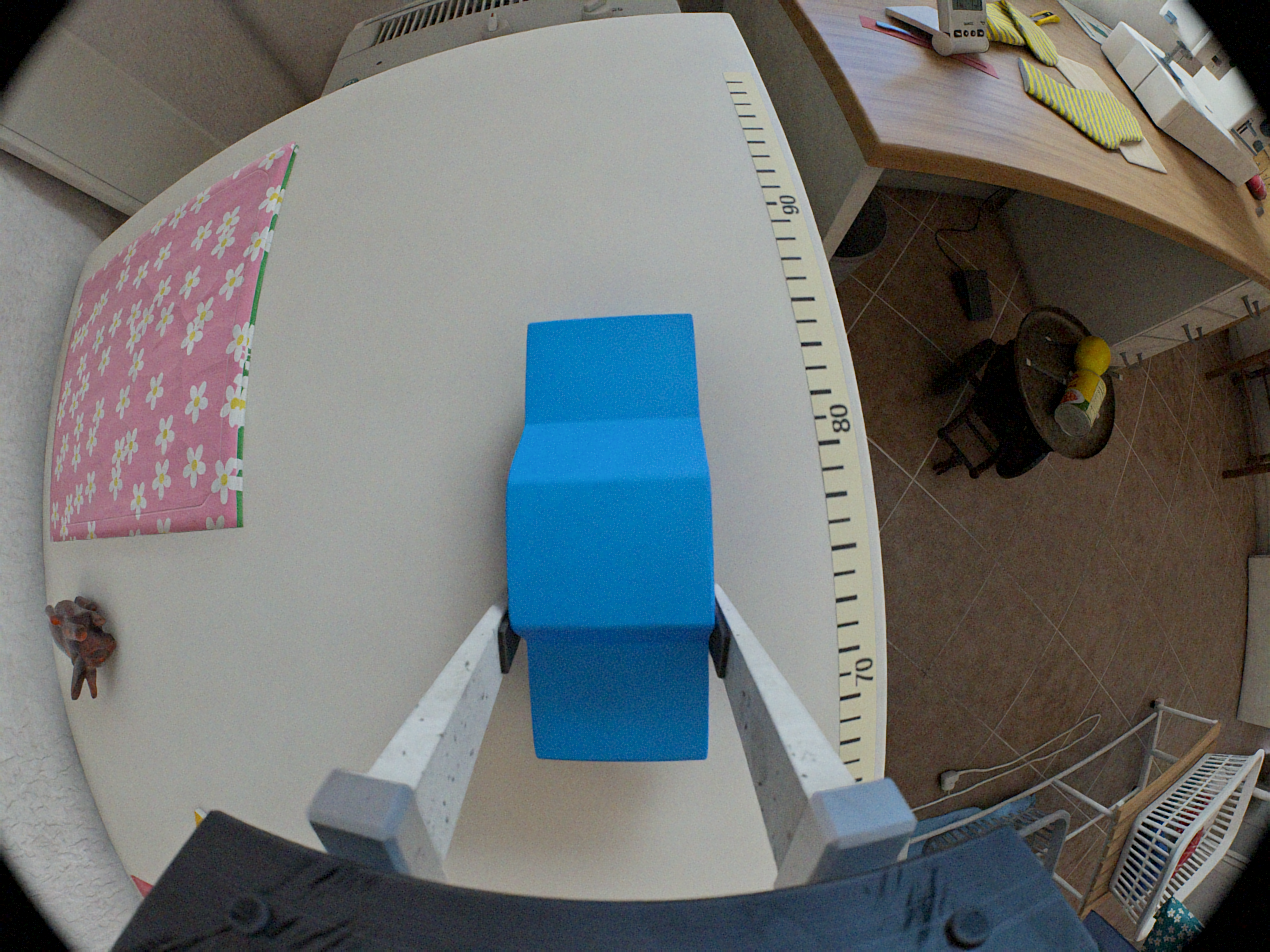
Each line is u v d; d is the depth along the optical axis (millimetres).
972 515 921
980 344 853
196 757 172
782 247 181
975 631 890
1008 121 248
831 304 177
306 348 191
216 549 184
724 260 182
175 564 185
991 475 927
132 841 166
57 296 212
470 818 163
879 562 165
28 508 192
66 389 205
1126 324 644
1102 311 712
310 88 560
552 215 189
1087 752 804
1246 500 803
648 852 157
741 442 173
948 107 252
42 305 194
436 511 178
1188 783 421
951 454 880
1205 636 779
